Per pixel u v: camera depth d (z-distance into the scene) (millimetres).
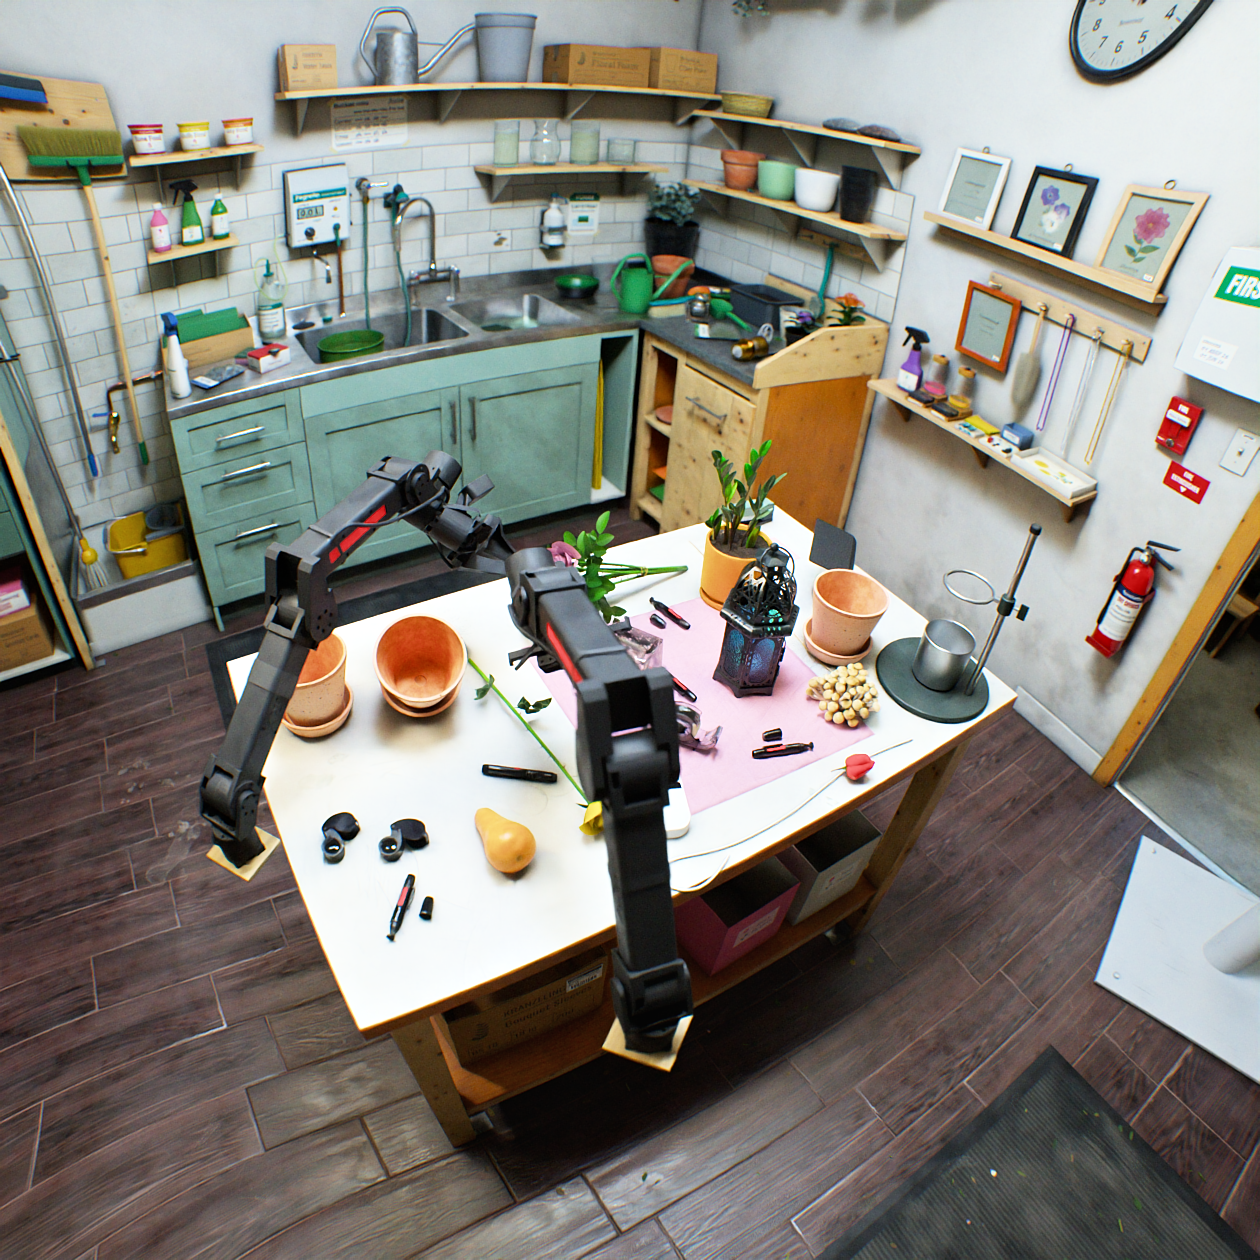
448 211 2833
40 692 2350
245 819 935
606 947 1600
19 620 2221
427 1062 1048
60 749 2161
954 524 2660
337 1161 1347
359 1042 1587
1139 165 1646
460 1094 1303
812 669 1388
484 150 2736
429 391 2620
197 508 2381
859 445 2904
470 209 2874
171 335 2083
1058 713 2446
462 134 2653
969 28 1883
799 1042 1658
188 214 2202
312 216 2465
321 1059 1537
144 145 1974
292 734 1189
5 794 1986
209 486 2371
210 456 2307
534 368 2784
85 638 2485
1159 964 1757
